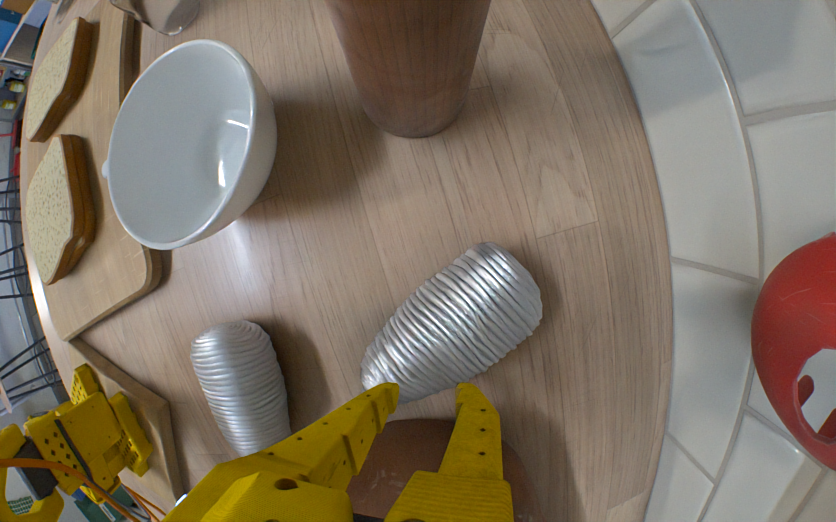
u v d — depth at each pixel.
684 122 0.115
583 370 0.178
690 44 0.085
